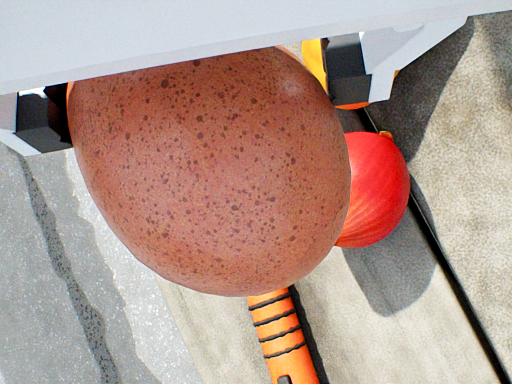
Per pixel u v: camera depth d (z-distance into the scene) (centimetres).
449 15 8.0
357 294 40.6
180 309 47.2
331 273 41.4
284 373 39.3
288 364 39.2
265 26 7.8
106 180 11.2
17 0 6.6
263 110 10.5
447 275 39.0
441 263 39.3
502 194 36.2
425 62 38.1
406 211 39.0
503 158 36.1
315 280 42.0
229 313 45.2
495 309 36.6
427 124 38.2
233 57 10.9
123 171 10.8
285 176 10.5
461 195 37.4
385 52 10.8
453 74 37.3
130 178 10.7
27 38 7.4
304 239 11.1
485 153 36.6
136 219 11.0
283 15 7.6
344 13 7.6
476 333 37.7
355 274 40.6
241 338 44.8
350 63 11.6
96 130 11.2
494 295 36.6
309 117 11.0
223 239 10.6
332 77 11.6
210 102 10.3
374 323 40.1
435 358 38.3
